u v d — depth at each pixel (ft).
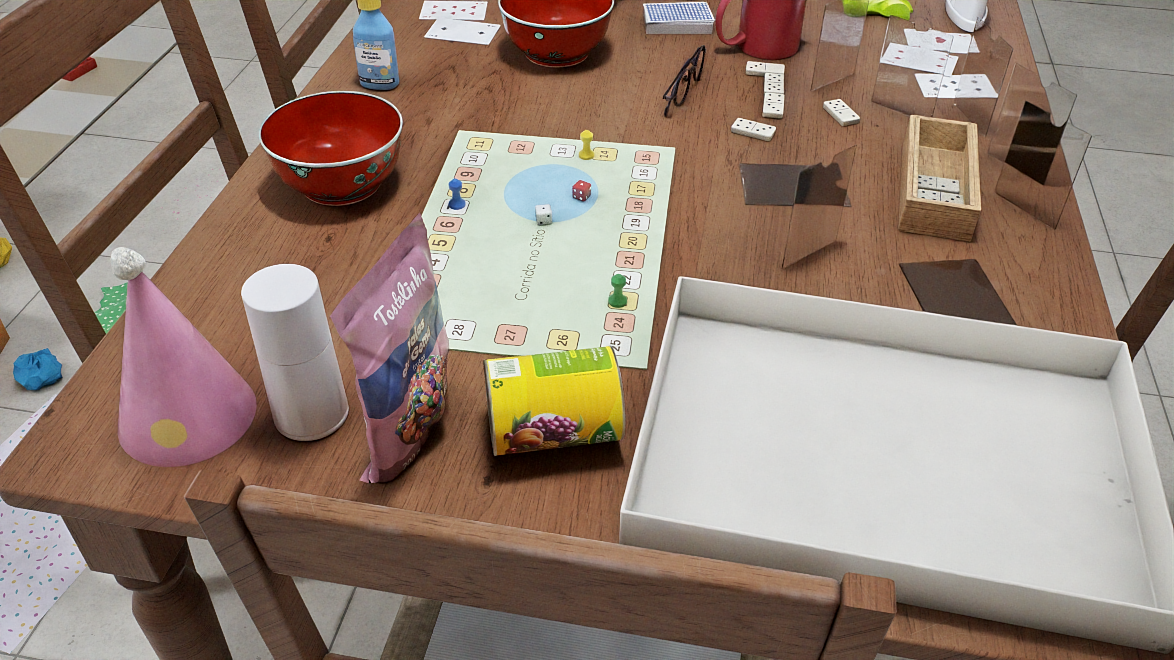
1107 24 10.216
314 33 5.313
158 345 2.482
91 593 5.193
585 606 2.017
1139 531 2.482
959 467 2.628
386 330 2.347
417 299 2.441
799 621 1.898
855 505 2.533
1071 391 2.838
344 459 2.638
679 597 1.916
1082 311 3.109
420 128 3.859
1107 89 9.223
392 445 2.535
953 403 2.799
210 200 7.779
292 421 2.628
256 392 2.815
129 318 2.457
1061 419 2.758
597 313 3.067
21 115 8.641
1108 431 2.728
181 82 9.134
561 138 3.817
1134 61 9.633
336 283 3.169
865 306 2.897
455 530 1.934
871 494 2.559
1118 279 7.184
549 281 3.178
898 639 2.270
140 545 2.770
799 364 2.907
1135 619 2.191
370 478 2.585
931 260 3.289
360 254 3.280
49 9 3.679
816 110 3.992
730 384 2.844
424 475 2.602
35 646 4.968
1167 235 7.579
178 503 2.527
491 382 2.510
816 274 3.229
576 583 1.951
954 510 2.525
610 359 2.571
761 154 3.750
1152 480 2.458
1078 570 2.397
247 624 5.071
